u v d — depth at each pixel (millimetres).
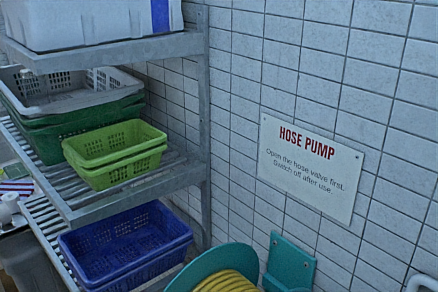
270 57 799
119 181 988
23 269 1826
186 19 983
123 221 1297
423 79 571
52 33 729
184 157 1119
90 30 782
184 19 989
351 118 691
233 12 843
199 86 998
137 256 1224
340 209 768
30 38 728
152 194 992
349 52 654
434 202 614
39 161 1097
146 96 1278
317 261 873
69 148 955
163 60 1128
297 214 879
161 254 1136
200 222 1250
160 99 1211
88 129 1093
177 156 1144
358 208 739
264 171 917
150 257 1099
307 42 716
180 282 829
